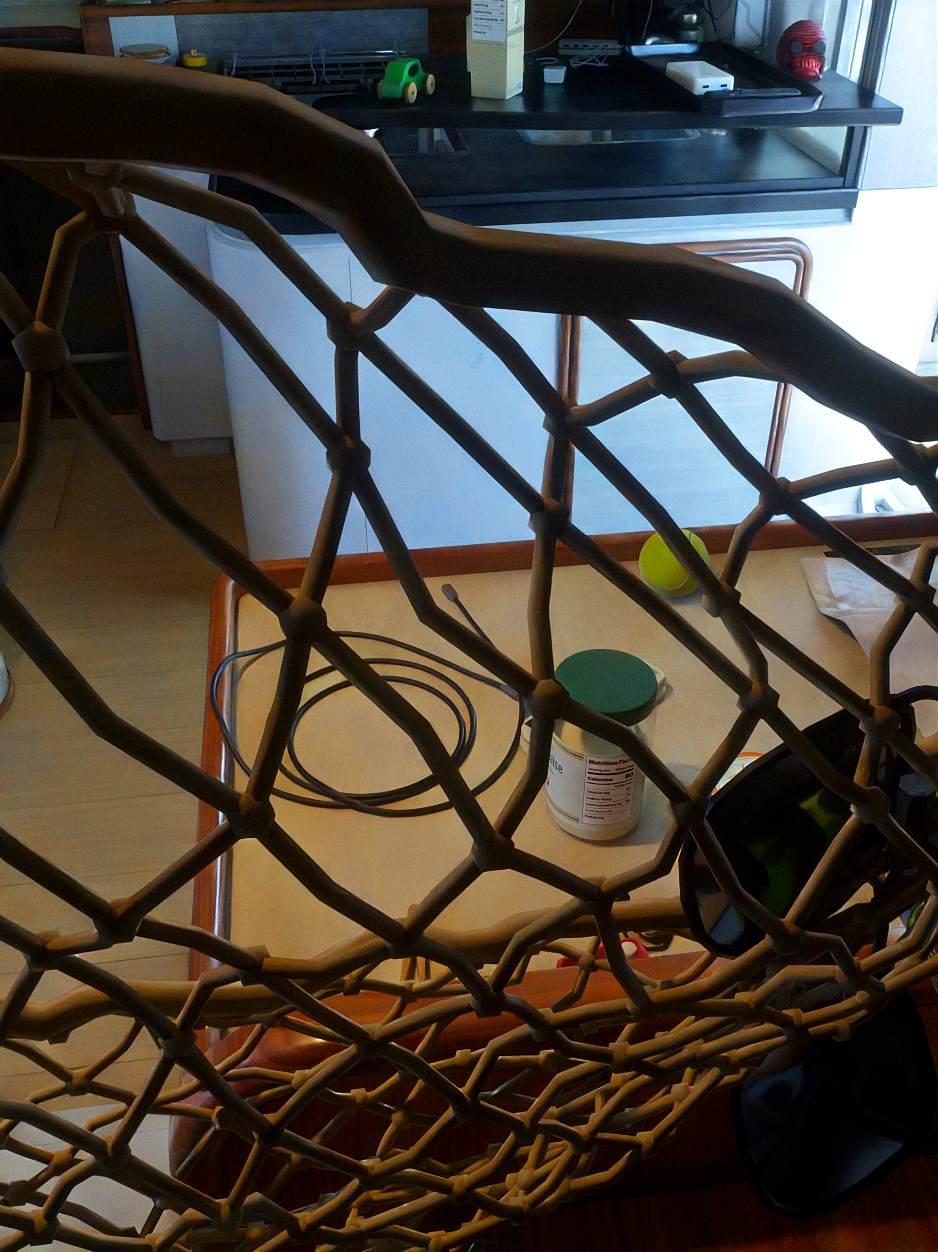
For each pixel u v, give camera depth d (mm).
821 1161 258
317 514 2428
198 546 104
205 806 874
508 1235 667
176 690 2471
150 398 3159
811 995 204
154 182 93
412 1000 227
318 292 106
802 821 216
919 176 2191
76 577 2818
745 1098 244
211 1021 205
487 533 2510
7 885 2043
